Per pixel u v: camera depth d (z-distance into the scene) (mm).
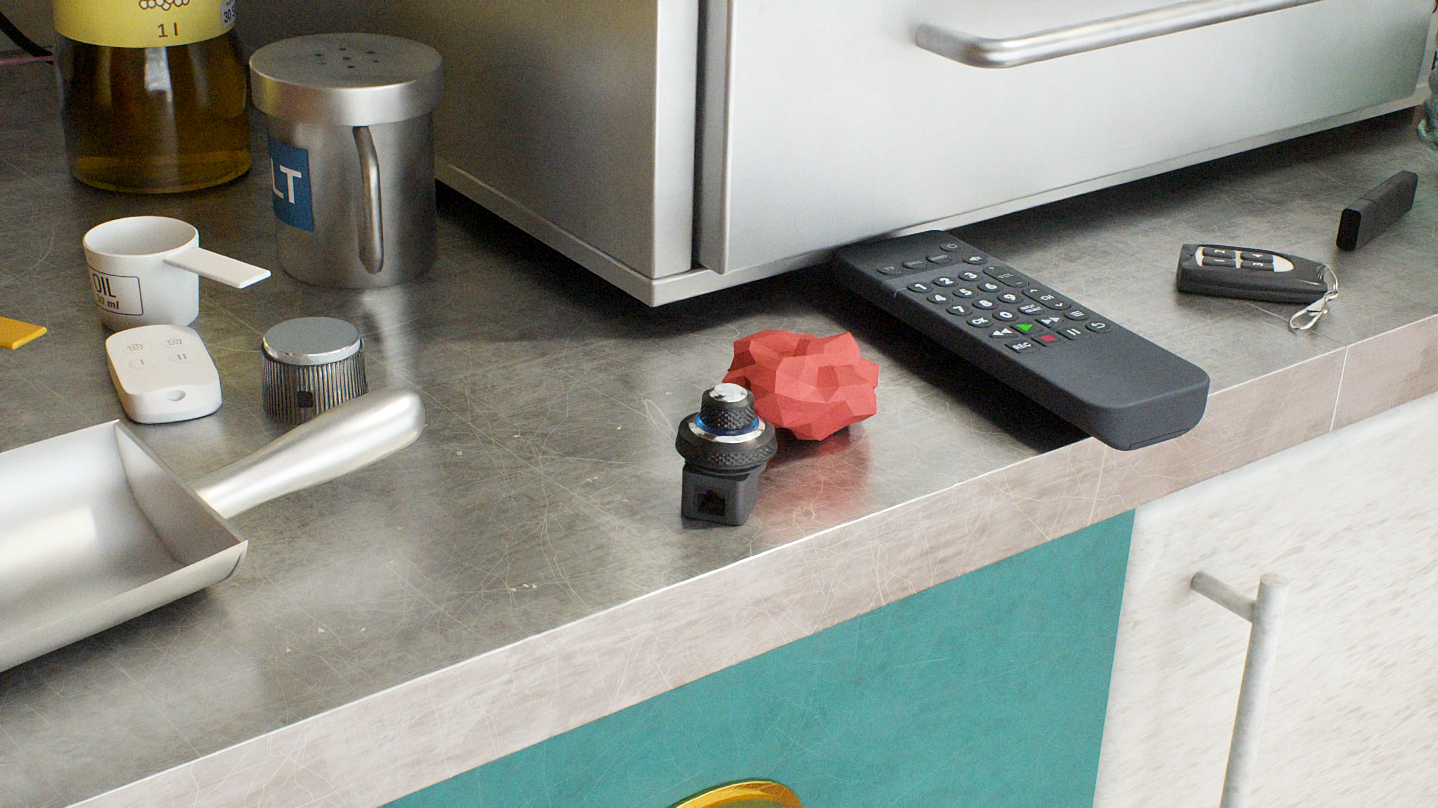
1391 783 1058
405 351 760
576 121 785
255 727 543
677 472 681
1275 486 876
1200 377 716
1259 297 834
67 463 608
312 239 802
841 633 714
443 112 873
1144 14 803
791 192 774
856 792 756
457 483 668
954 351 762
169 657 571
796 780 731
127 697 553
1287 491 884
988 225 903
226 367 742
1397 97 1000
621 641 610
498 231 875
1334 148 1015
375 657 574
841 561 659
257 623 588
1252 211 930
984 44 761
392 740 569
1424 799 1089
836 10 752
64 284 804
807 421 687
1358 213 879
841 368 698
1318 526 911
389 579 612
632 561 627
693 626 627
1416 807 1087
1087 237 894
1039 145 852
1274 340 799
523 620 594
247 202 894
